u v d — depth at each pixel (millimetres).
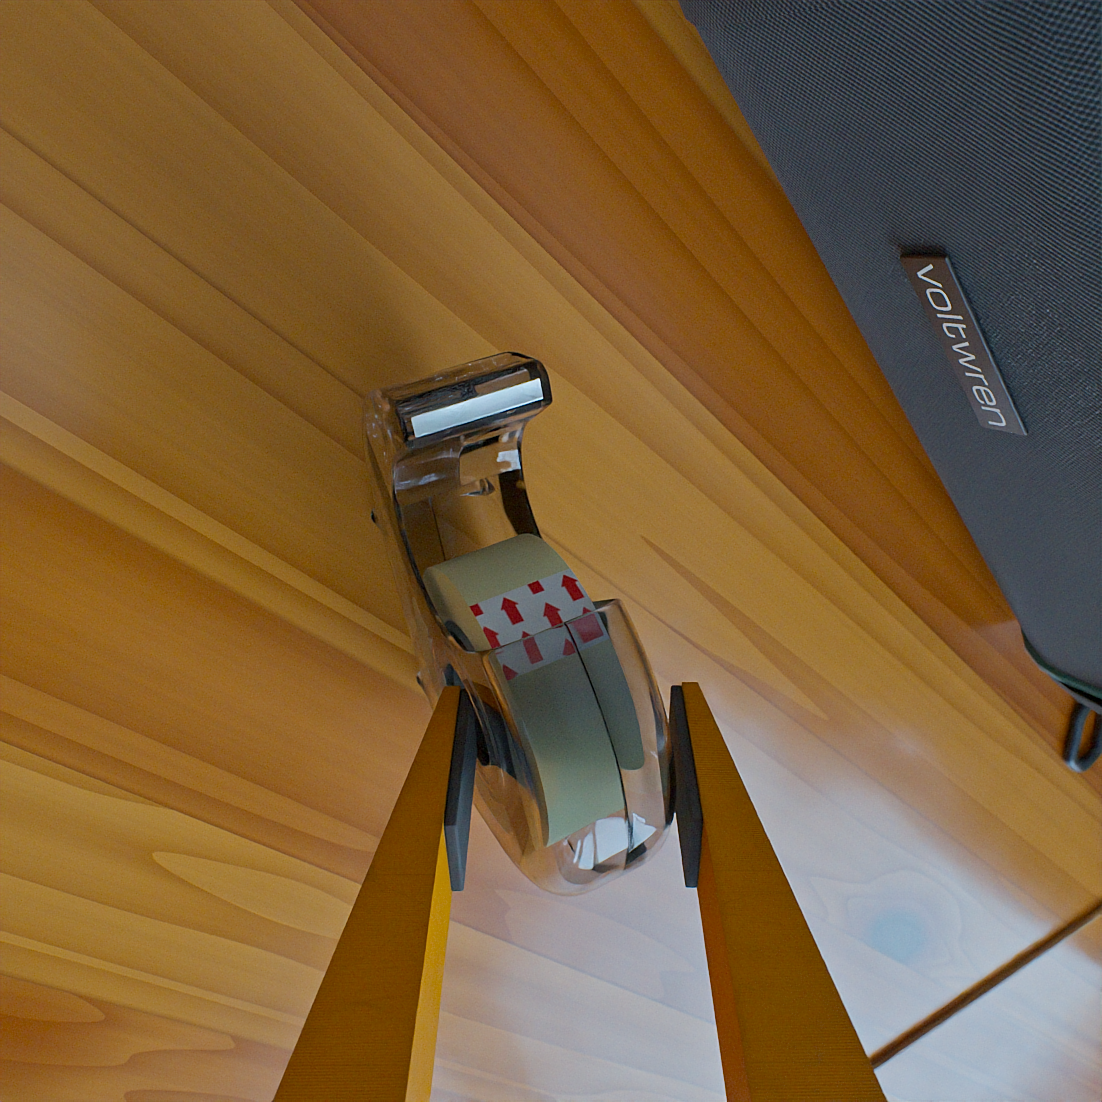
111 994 211
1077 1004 413
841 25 149
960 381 197
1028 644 290
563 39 184
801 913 133
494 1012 263
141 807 199
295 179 172
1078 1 123
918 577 278
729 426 231
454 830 150
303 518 194
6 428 166
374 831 226
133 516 179
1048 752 338
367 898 137
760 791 280
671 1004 295
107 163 159
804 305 229
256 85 165
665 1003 293
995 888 353
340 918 230
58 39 151
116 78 156
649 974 286
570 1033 279
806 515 252
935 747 309
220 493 185
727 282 218
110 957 207
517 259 195
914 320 195
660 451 225
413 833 147
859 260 192
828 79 160
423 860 143
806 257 225
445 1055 260
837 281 207
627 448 221
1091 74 129
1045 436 195
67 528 175
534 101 186
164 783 200
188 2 157
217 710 199
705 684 256
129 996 213
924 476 266
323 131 172
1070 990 406
